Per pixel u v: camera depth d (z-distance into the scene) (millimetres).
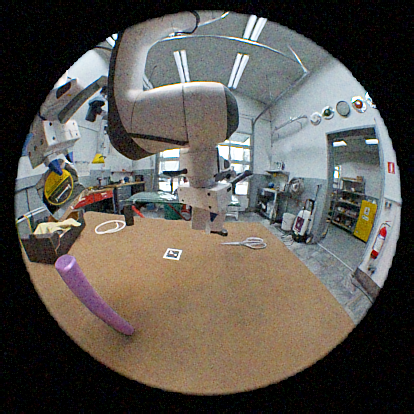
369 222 767
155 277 264
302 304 145
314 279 210
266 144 3145
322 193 1424
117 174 2483
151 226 589
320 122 1108
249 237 534
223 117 97
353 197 1604
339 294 372
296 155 2091
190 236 527
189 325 141
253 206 3627
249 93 2529
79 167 1187
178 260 355
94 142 1429
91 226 450
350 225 1558
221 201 216
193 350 82
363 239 892
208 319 159
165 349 73
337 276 629
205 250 426
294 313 130
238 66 1403
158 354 57
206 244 468
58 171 64
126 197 2362
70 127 65
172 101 80
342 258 878
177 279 272
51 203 55
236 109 102
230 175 336
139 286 218
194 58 1228
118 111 72
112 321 62
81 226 373
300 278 237
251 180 3317
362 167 1072
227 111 93
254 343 88
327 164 1227
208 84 80
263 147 3171
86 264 204
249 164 3250
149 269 290
